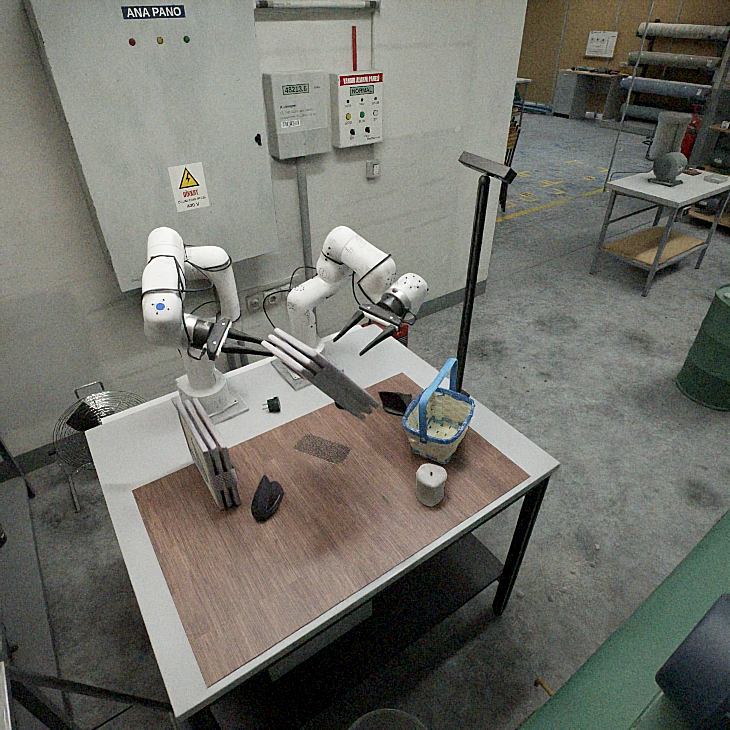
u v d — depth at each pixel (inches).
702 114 323.59
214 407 55.29
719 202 184.72
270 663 35.70
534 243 176.67
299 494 47.19
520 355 119.85
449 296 136.88
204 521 44.68
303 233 97.45
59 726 52.25
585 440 96.23
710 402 103.06
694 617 37.59
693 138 195.39
